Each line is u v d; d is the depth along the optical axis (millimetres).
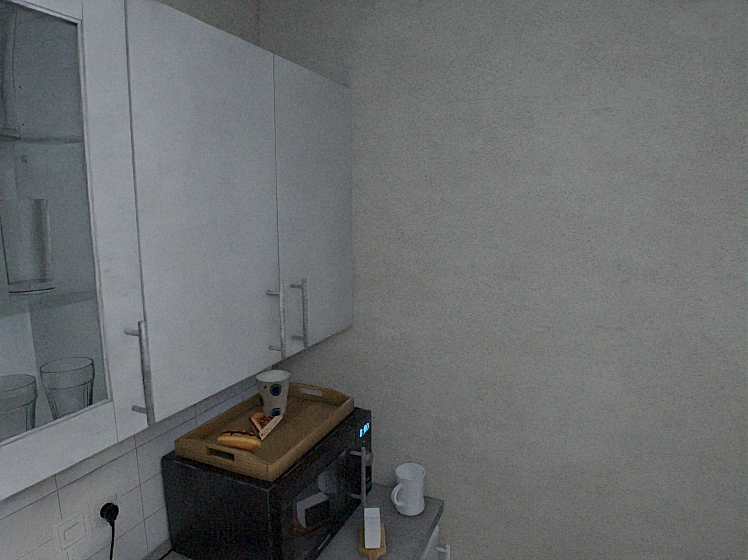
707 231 1064
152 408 739
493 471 1364
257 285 1032
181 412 1276
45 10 592
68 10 616
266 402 1280
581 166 1156
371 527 1206
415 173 1333
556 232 1202
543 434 1289
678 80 1044
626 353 1173
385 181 1373
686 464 1149
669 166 1077
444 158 1293
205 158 868
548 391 1267
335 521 1250
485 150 1245
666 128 1069
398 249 1387
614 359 1187
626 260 1144
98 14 655
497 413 1334
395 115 1332
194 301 867
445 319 1358
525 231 1233
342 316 1404
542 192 1202
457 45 1235
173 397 834
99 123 672
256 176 1005
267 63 1011
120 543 1113
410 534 1281
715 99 1020
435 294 1360
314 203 1223
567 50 1130
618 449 1213
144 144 746
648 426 1175
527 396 1292
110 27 674
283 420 1332
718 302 1075
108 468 1076
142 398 773
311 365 1574
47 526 947
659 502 1188
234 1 1363
